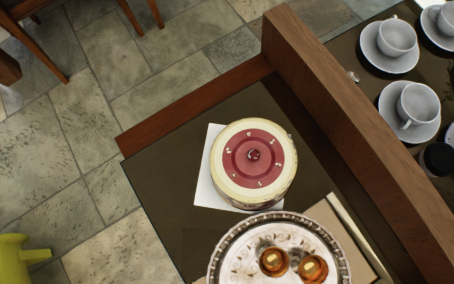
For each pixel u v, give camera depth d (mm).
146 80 1235
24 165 1158
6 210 1108
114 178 1124
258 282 534
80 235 1069
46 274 1032
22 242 947
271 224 562
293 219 552
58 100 1232
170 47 1272
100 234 1067
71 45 1310
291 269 537
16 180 1141
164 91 1214
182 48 1267
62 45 1314
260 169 482
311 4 1303
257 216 554
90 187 1118
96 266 1035
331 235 538
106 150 1157
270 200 506
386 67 628
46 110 1222
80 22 1345
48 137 1186
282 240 553
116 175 1127
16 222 1092
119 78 1243
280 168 481
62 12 1373
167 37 1288
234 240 555
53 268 1038
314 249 545
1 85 1276
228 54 1247
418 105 596
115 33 1312
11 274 791
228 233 548
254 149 468
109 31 1317
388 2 1295
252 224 555
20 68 1290
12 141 1191
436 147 482
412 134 587
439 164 475
